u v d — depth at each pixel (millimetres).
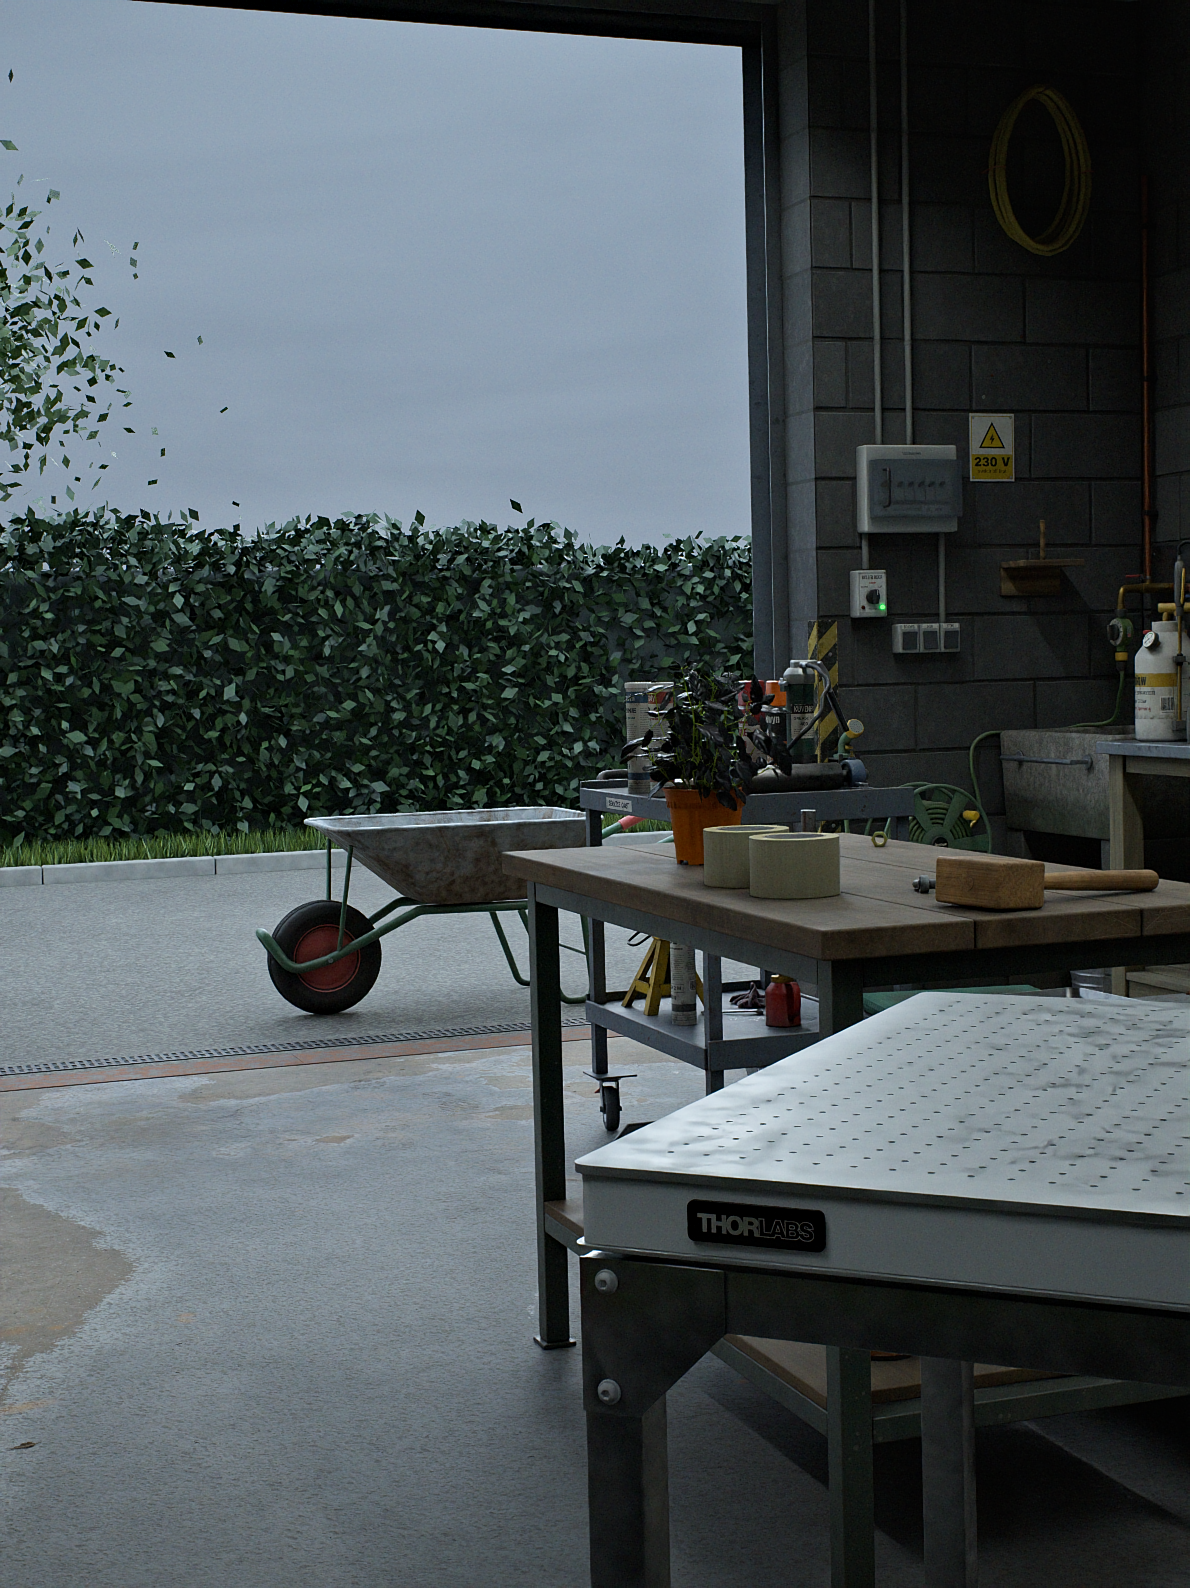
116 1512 2973
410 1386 3450
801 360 6527
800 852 2827
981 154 6611
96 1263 4212
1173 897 2744
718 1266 1406
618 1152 1459
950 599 6649
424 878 6999
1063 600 6781
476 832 6990
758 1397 3357
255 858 12058
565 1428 3244
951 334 6607
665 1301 1412
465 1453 3154
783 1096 1629
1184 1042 1807
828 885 2845
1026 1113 1549
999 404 6672
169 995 7629
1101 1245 1290
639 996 5308
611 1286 1422
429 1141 5193
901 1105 1586
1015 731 6592
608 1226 1427
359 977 7130
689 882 3071
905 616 6607
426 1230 4386
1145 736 5872
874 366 6511
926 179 6554
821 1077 1697
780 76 6577
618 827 7726
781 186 6603
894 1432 2617
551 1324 3620
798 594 6617
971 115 6594
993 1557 2752
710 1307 1399
